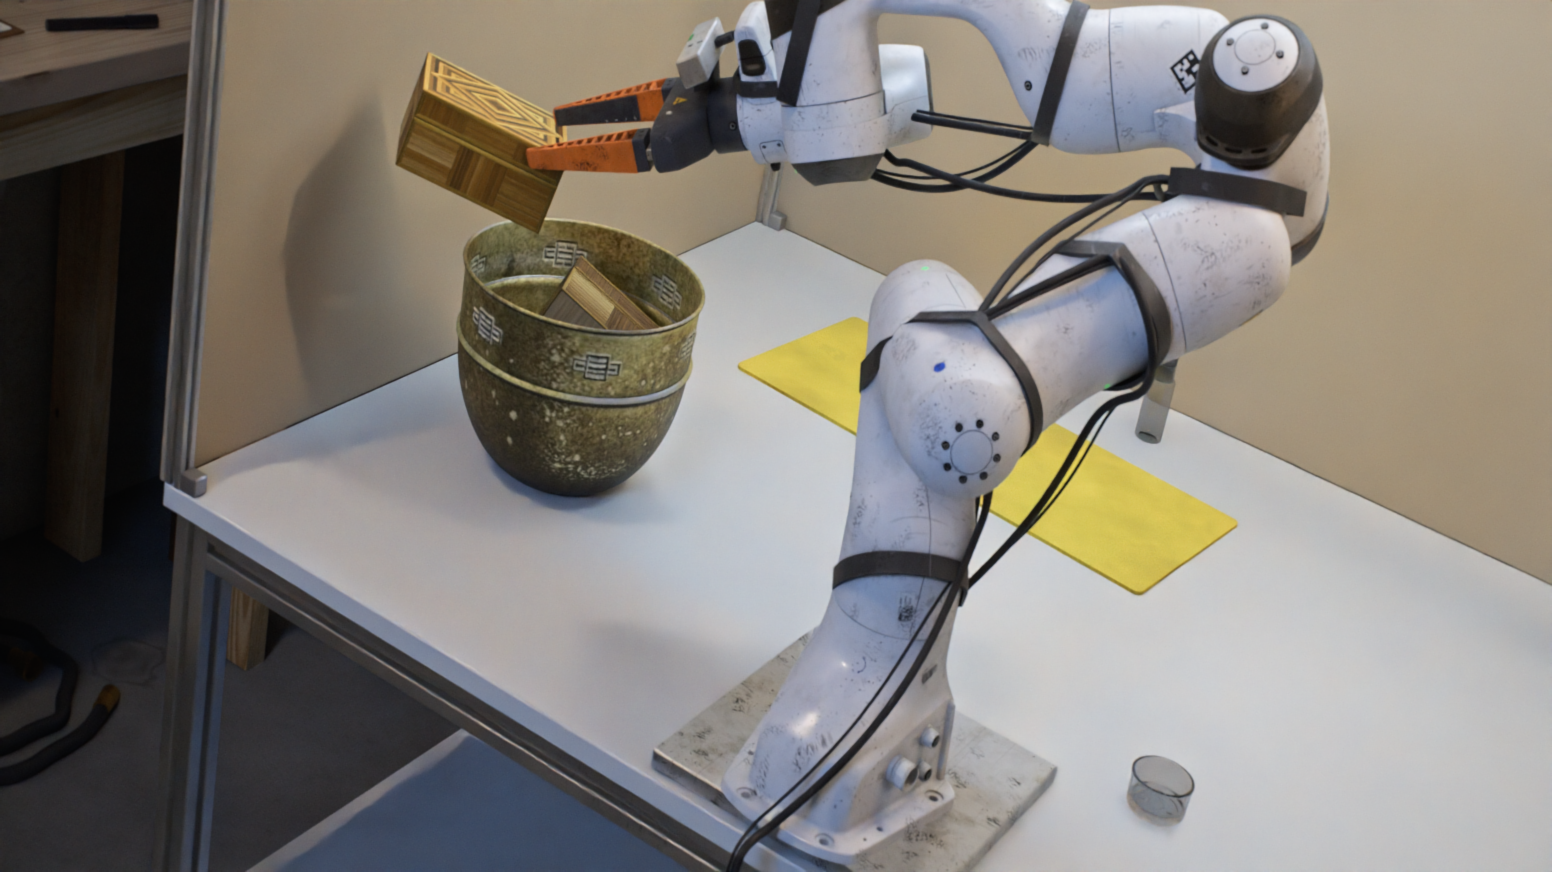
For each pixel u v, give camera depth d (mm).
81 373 3270
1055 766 2022
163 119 2676
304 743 3110
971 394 1711
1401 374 2642
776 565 2263
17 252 3211
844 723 1849
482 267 2316
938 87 2879
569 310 2252
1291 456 2741
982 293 2916
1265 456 2747
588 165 2101
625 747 1937
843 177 1985
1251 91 1767
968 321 1747
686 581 2198
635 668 2047
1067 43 1897
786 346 2715
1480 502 2628
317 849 2534
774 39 1977
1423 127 2559
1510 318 2558
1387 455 2675
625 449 2231
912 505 1844
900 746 1868
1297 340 2701
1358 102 2592
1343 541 2589
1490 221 2544
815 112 1959
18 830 2830
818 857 1831
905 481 1857
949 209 2913
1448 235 2573
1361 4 2563
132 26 2608
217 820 2929
